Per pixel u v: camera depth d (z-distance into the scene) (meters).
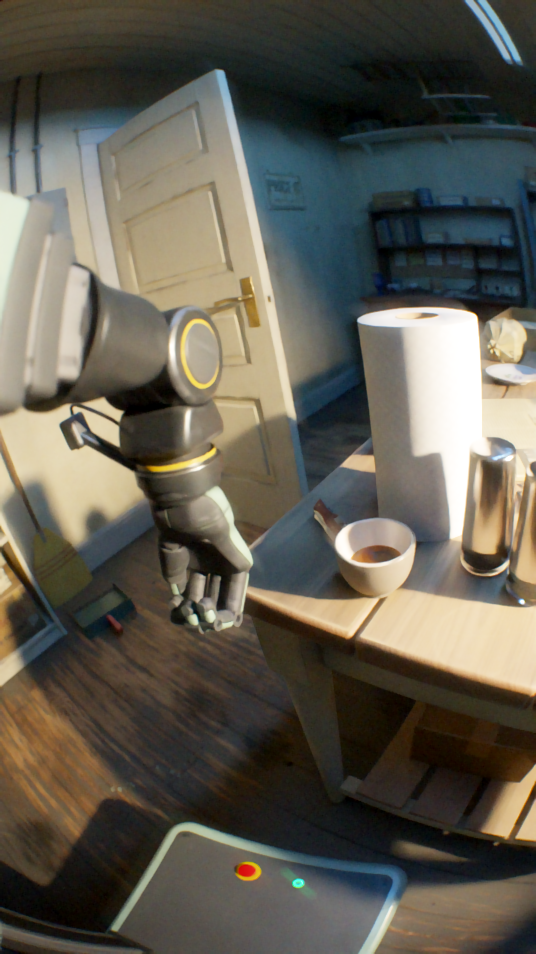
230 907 0.437
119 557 1.983
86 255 1.571
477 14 0.351
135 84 1.300
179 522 0.310
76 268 0.173
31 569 1.664
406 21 0.794
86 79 1.055
